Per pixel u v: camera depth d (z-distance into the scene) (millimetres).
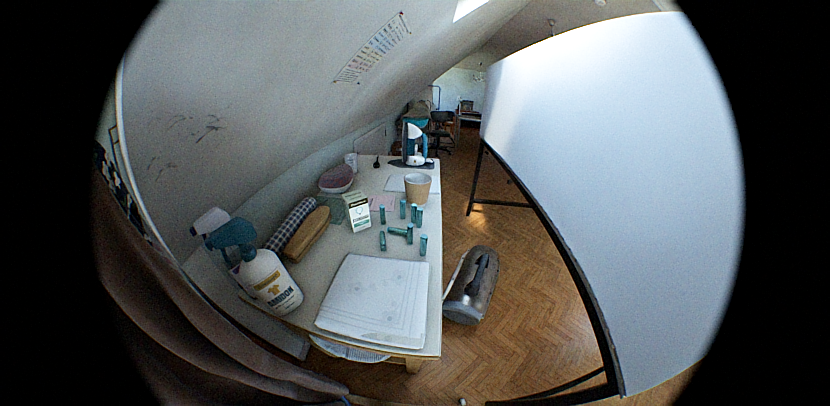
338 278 397
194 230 175
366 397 582
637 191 184
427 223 628
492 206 2192
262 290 247
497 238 1706
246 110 221
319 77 361
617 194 240
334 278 399
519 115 746
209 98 120
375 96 1003
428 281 417
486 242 1660
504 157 957
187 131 111
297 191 795
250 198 501
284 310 298
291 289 311
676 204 88
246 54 126
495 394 581
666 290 78
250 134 286
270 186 606
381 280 406
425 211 687
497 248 1591
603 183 284
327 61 325
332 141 1062
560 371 591
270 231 615
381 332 301
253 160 373
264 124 313
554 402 202
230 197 357
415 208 589
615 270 217
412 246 535
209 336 51
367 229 589
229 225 192
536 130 603
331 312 317
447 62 1978
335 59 344
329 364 715
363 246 524
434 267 472
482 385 644
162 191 98
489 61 4191
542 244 1615
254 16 83
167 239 131
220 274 342
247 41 109
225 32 67
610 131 246
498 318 1019
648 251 142
